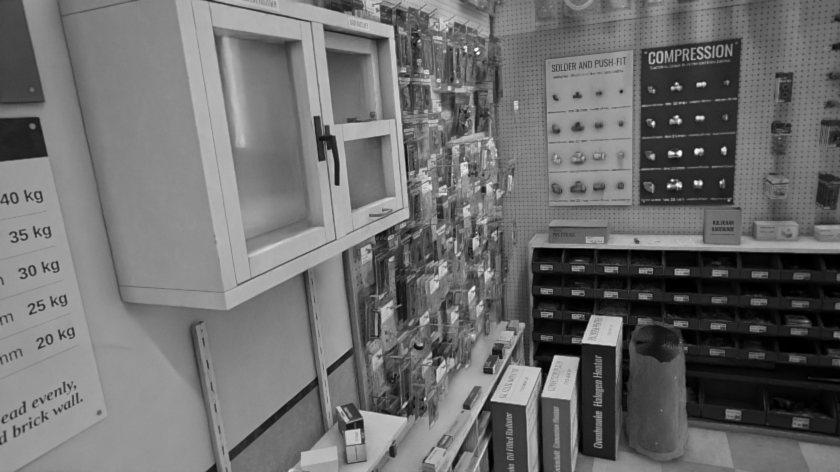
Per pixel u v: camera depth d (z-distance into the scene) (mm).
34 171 819
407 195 1508
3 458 785
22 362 807
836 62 2500
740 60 2637
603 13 2812
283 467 1399
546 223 3182
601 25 2828
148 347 1015
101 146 888
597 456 2634
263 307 1317
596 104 2916
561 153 3044
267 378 1335
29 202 813
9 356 790
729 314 2804
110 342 943
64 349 865
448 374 2257
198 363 1123
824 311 2523
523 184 3178
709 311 2833
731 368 2799
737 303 2627
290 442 1425
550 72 2965
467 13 2668
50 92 843
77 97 883
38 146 823
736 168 2752
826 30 2487
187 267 880
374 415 1615
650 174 2898
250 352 1276
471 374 2481
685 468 2513
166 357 1054
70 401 875
